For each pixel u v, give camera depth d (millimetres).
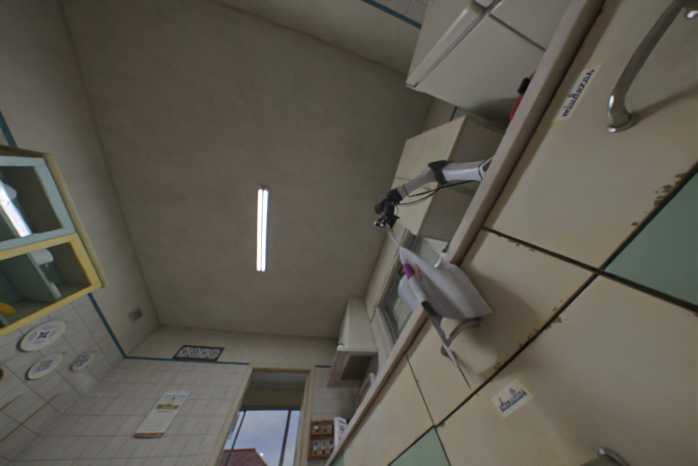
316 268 2345
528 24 385
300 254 2221
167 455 1443
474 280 315
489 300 280
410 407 416
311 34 1310
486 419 247
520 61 487
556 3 331
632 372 139
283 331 2827
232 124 1532
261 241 2041
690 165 128
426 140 1058
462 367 304
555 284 202
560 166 215
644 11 160
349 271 2433
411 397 420
